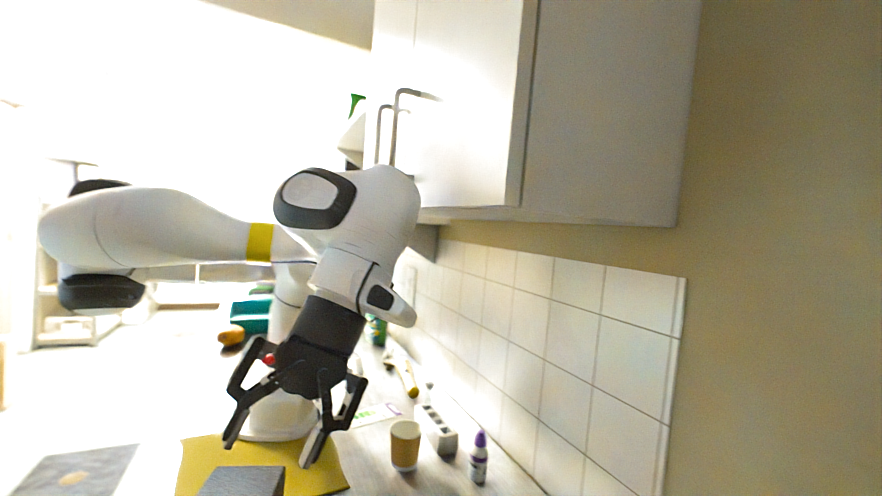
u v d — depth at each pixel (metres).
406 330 1.279
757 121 0.391
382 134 0.746
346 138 1.427
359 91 2.219
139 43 3.376
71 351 3.180
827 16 0.346
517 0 0.349
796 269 0.356
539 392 0.663
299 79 3.935
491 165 0.374
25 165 2.956
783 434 0.358
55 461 1.856
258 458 0.655
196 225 0.500
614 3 0.387
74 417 2.242
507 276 0.769
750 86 0.399
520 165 0.355
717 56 0.430
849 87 0.330
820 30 0.350
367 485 0.615
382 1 0.805
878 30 0.316
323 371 0.399
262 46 3.220
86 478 1.762
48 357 3.026
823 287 0.338
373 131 0.813
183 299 4.689
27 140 2.950
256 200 4.953
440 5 0.514
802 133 0.358
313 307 0.400
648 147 0.427
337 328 0.395
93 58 3.841
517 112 0.348
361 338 1.370
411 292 1.242
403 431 0.704
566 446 0.599
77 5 2.793
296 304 0.779
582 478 0.567
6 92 2.645
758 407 0.377
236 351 1.143
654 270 0.485
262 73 3.854
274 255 0.555
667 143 0.441
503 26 0.368
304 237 0.457
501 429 0.759
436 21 0.524
